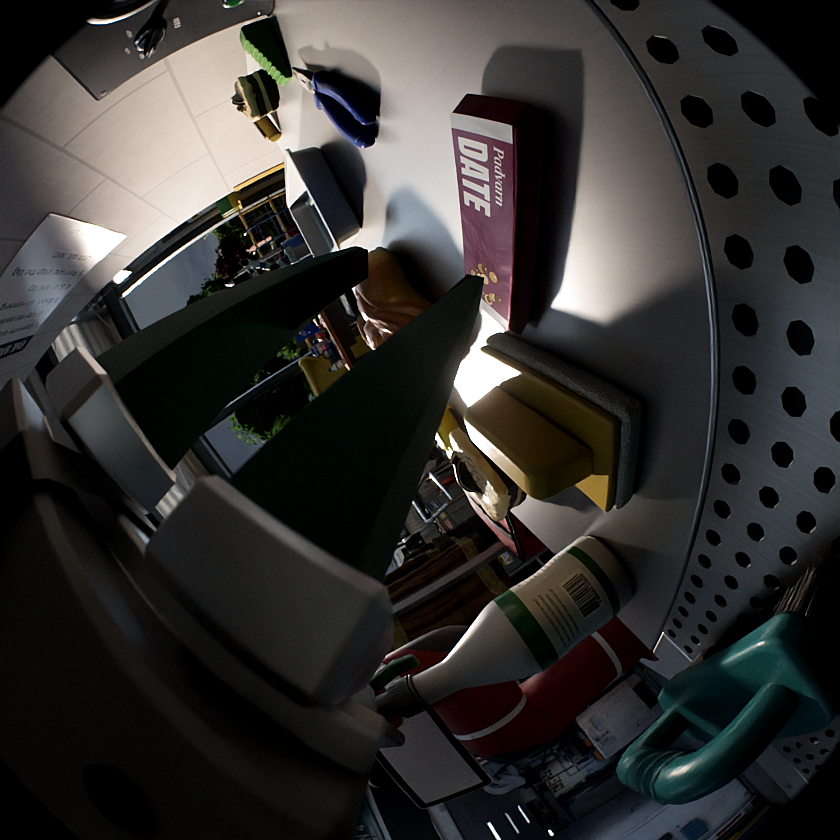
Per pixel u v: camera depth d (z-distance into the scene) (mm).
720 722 66
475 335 247
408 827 1676
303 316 79
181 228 3666
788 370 51
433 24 65
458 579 1383
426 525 5323
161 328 54
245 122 479
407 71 103
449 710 401
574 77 53
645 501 152
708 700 76
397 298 279
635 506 163
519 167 92
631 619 223
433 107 114
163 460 58
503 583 1336
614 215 85
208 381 63
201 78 242
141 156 350
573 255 115
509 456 162
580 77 51
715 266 61
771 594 74
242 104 257
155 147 356
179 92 244
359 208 296
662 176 58
